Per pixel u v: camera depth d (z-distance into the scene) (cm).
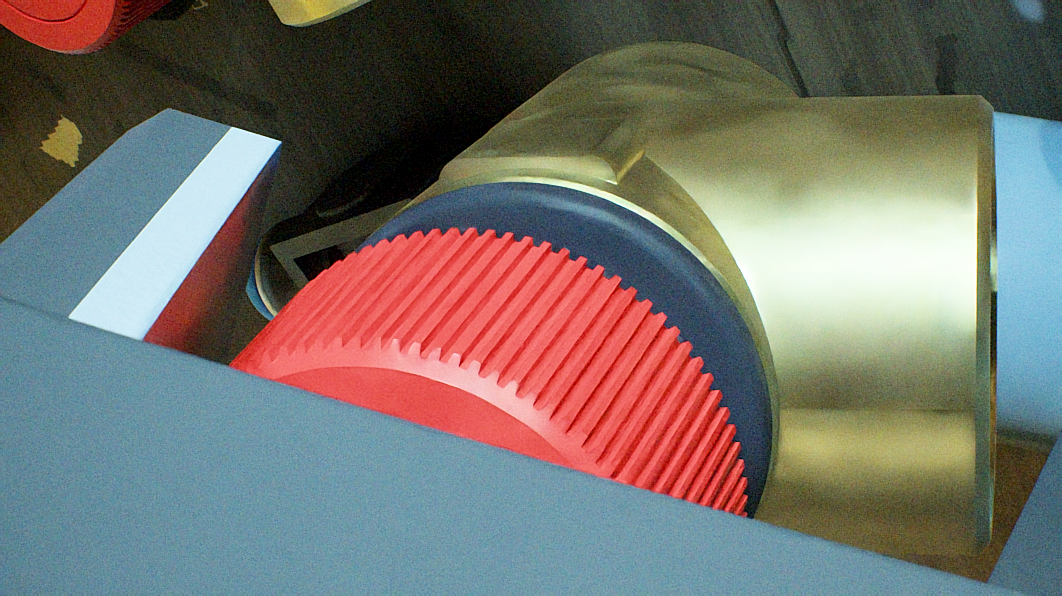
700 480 8.4
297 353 7.8
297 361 7.8
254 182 9.2
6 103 30.5
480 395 7.6
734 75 13.2
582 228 9.8
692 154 10.8
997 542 24.8
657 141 10.9
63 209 7.7
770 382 10.1
